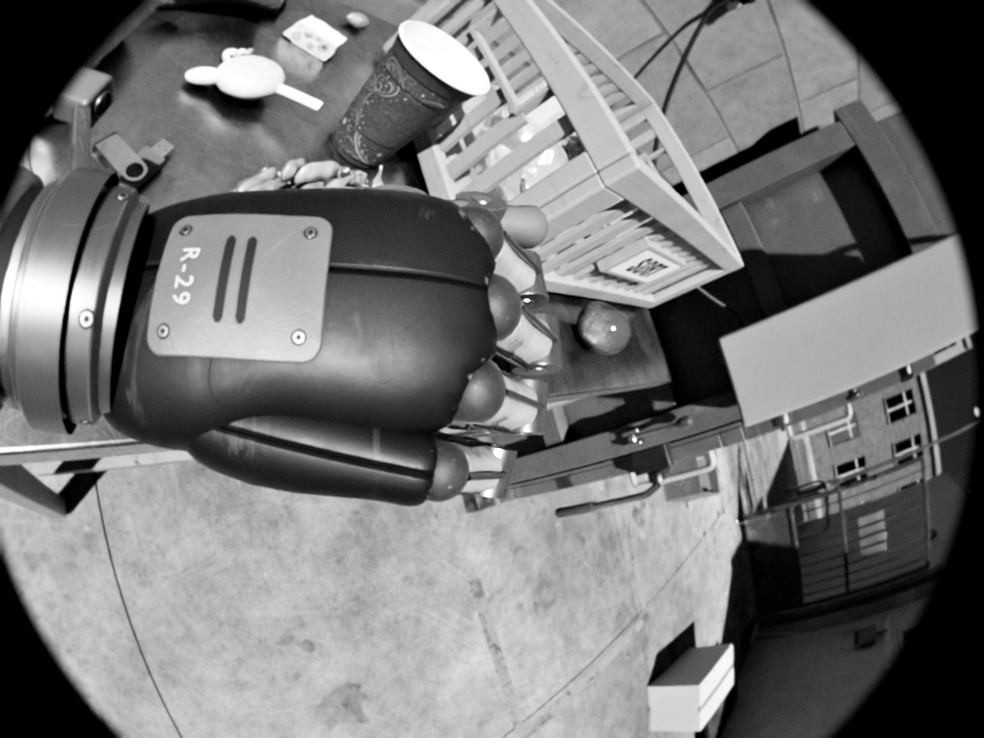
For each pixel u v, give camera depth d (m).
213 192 0.222
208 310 0.082
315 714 0.842
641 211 0.316
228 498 0.922
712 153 0.939
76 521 0.627
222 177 0.229
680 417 0.993
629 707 1.675
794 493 7.222
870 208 0.666
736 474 3.872
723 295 0.963
